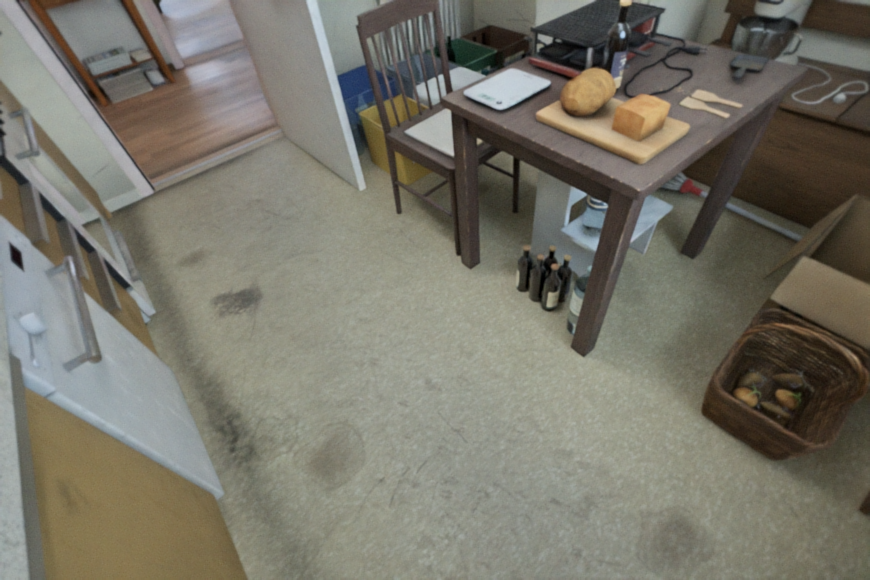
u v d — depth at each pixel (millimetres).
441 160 1591
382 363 1560
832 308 1254
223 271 1978
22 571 424
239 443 1409
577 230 1563
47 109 2008
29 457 539
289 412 1466
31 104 1965
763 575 1046
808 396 1322
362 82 2892
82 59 3409
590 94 1047
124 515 717
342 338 1653
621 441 1292
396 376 1518
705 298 1608
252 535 1221
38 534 476
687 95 1168
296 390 1521
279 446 1389
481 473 1271
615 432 1311
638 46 1326
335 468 1324
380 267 1892
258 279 1919
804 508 1131
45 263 1041
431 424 1387
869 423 1255
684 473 1216
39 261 1015
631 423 1325
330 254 1982
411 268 1869
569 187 1461
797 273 1295
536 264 1810
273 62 2213
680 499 1173
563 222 1579
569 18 1326
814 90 1644
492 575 1101
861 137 1508
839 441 1231
